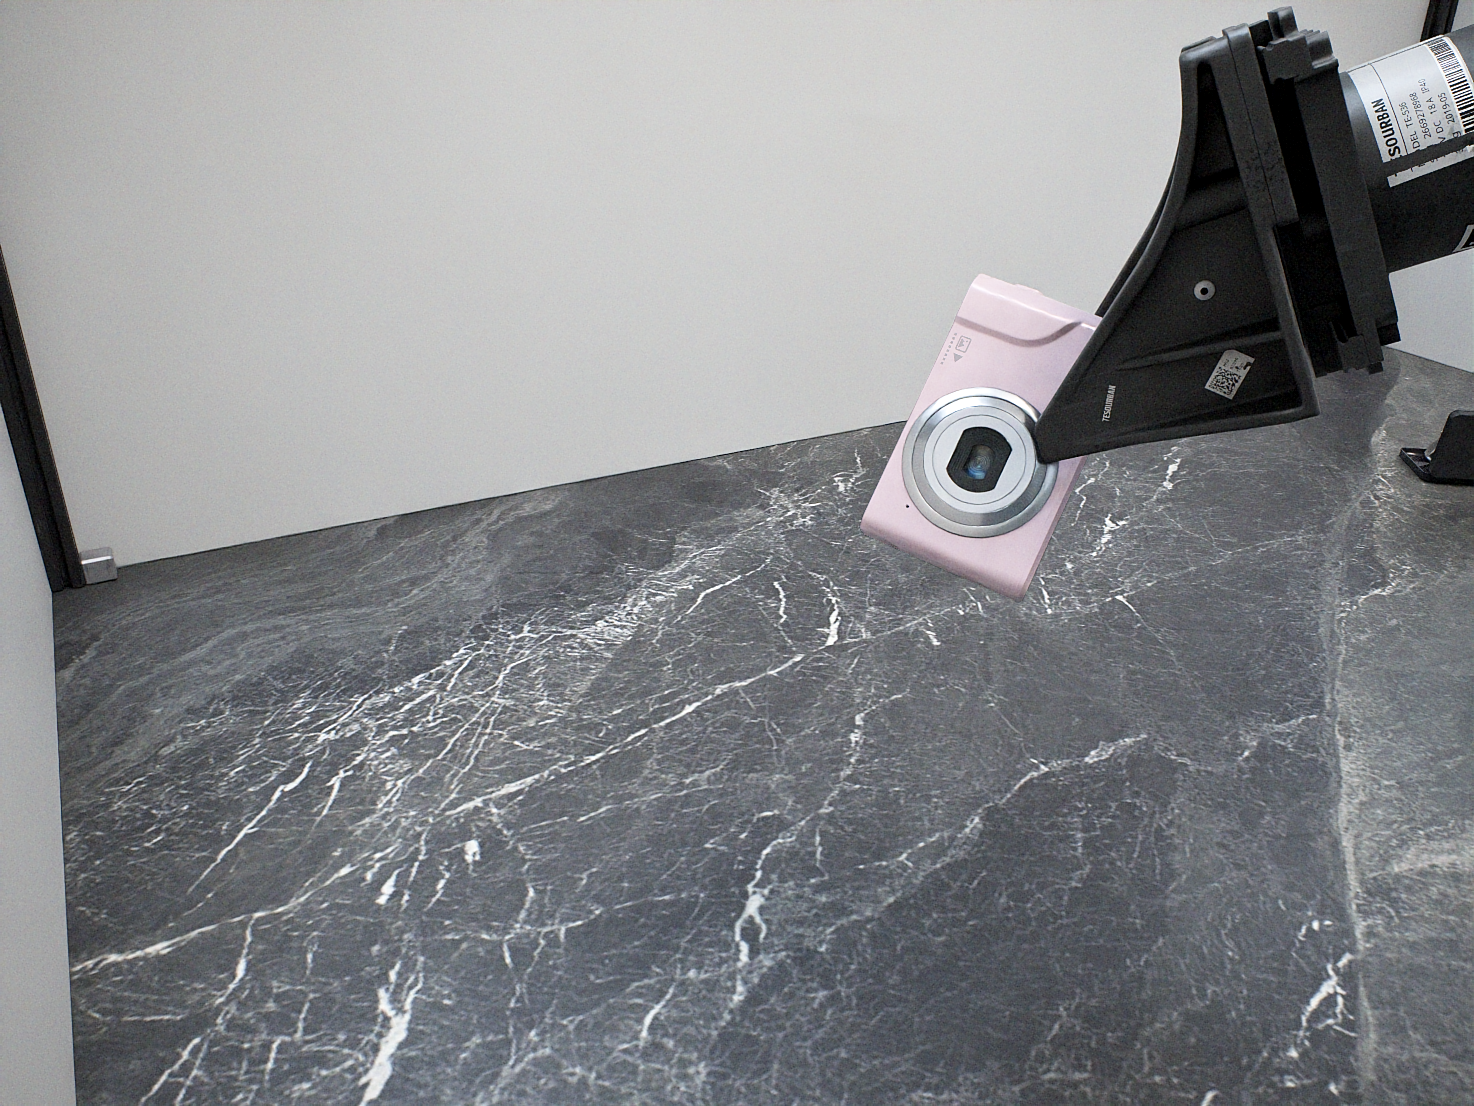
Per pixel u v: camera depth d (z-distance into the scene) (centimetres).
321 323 80.3
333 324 80.7
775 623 75.4
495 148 81.1
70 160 69.5
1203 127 31.2
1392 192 30.4
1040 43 99.1
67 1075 42.6
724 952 50.5
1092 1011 47.9
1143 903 53.5
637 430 95.6
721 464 98.7
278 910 52.1
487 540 85.2
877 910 52.9
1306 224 31.4
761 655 71.9
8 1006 35.4
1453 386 121.3
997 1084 44.7
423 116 78.0
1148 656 72.7
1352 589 81.0
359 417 84.2
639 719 65.7
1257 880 55.0
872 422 106.9
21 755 49.1
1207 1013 47.9
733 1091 44.2
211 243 75.0
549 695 67.6
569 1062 45.3
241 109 72.8
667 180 88.1
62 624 73.5
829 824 58.1
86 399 75.2
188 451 79.5
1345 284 30.8
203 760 61.6
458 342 85.5
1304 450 104.2
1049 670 71.0
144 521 79.9
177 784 59.7
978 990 48.8
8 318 69.5
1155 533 88.4
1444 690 69.8
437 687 68.1
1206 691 69.3
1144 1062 45.7
